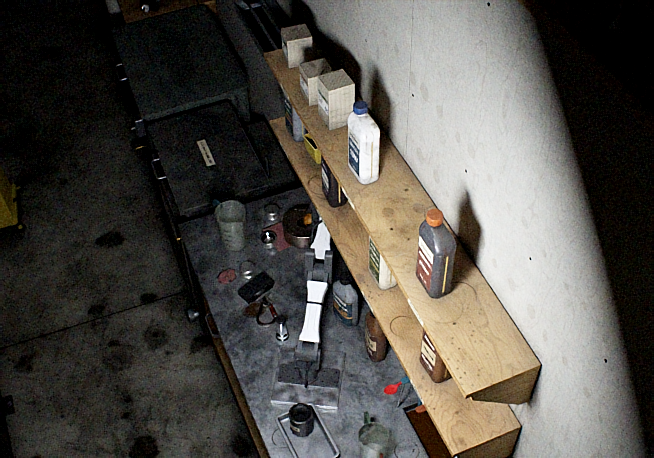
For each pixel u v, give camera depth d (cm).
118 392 382.5
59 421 371.2
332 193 270.1
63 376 388.2
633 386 159.4
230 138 363.7
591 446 183.6
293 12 309.7
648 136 132.9
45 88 540.8
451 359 199.1
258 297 303.1
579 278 169.2
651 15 145.0
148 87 390.0
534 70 161.8
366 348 288.2
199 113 375.8
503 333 203.8
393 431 267.9
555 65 153.8
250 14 343.5
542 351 195.6
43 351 398.0
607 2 152.0
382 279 248.1
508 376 195.4
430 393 227.3
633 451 165.5
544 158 168.9
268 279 306.0
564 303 178.5
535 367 197.0
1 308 416.1
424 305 210.2
